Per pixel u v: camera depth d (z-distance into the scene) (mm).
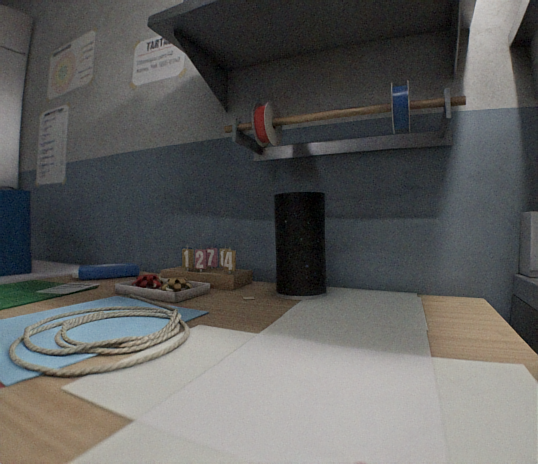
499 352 315
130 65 945
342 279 688
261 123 595
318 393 247
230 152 798
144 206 922
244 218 785
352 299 570
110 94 982
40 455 158
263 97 758
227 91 797
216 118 814
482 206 575
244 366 296
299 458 172
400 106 494
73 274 746
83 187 1041
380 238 654
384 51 641
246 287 688
